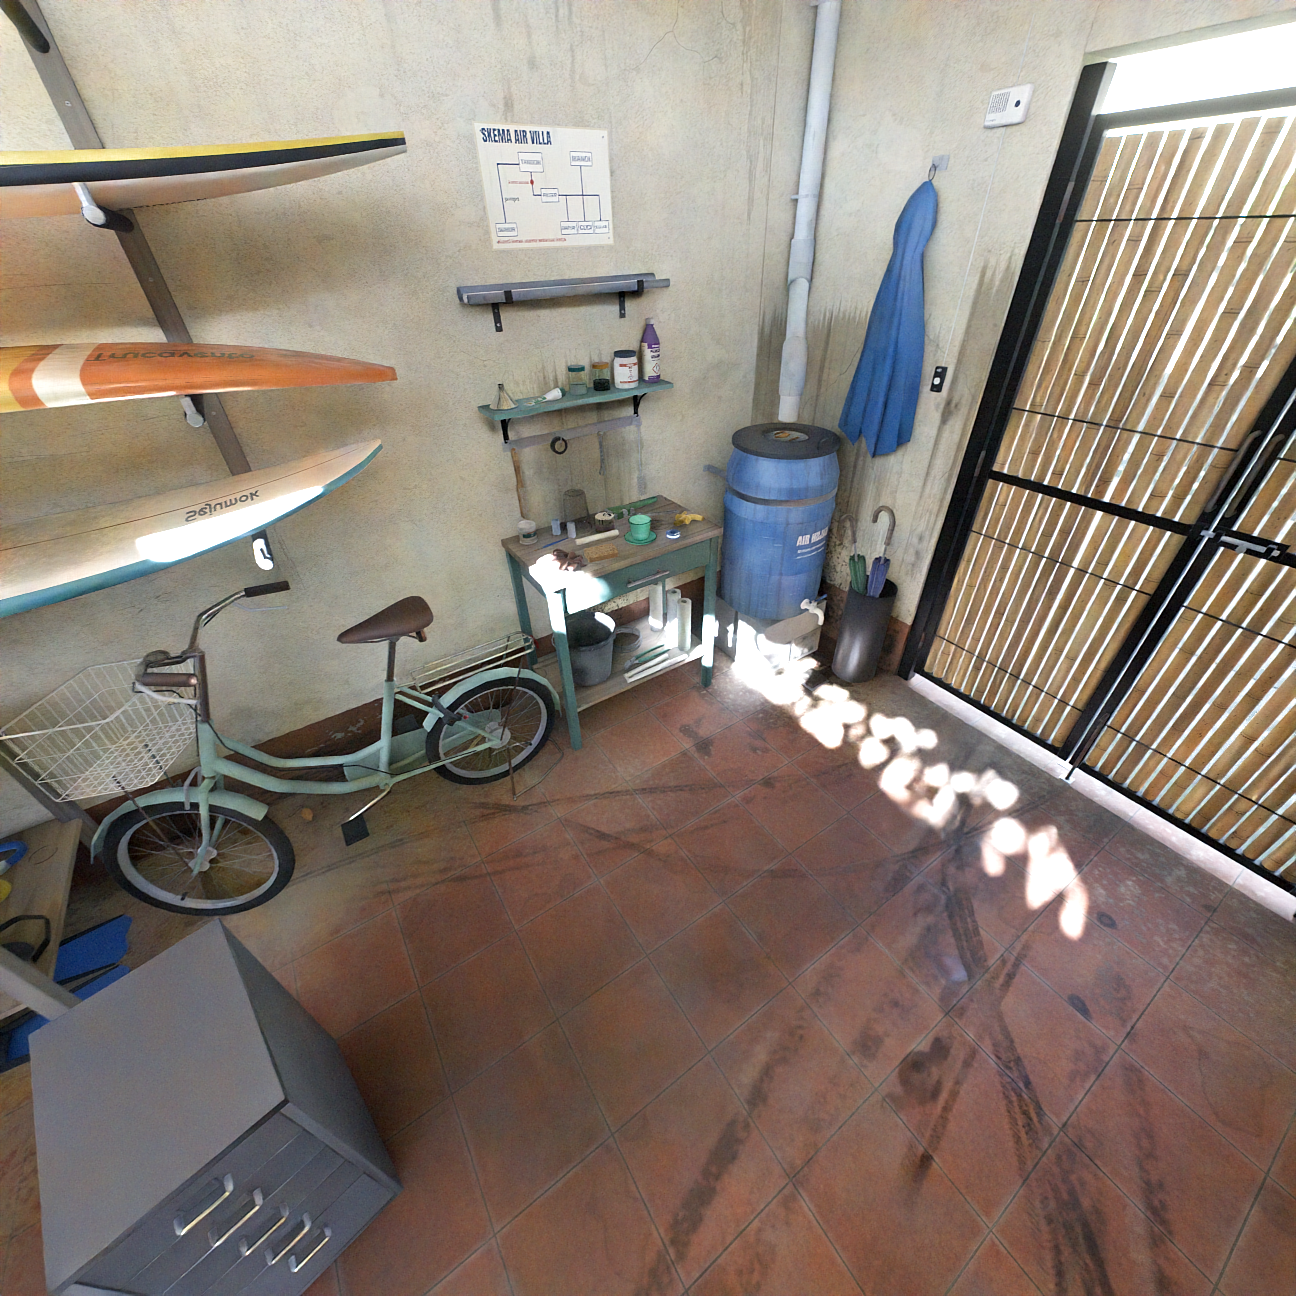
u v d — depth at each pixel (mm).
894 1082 1425
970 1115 1368
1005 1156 1307
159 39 1178
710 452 2547
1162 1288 1140
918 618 2486
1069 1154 1307
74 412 1372
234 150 950
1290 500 1439
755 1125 1364
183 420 1490
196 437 1522
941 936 1712
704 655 2567
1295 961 1629
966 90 1674
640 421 2262
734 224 2084
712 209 2010
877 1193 1263
